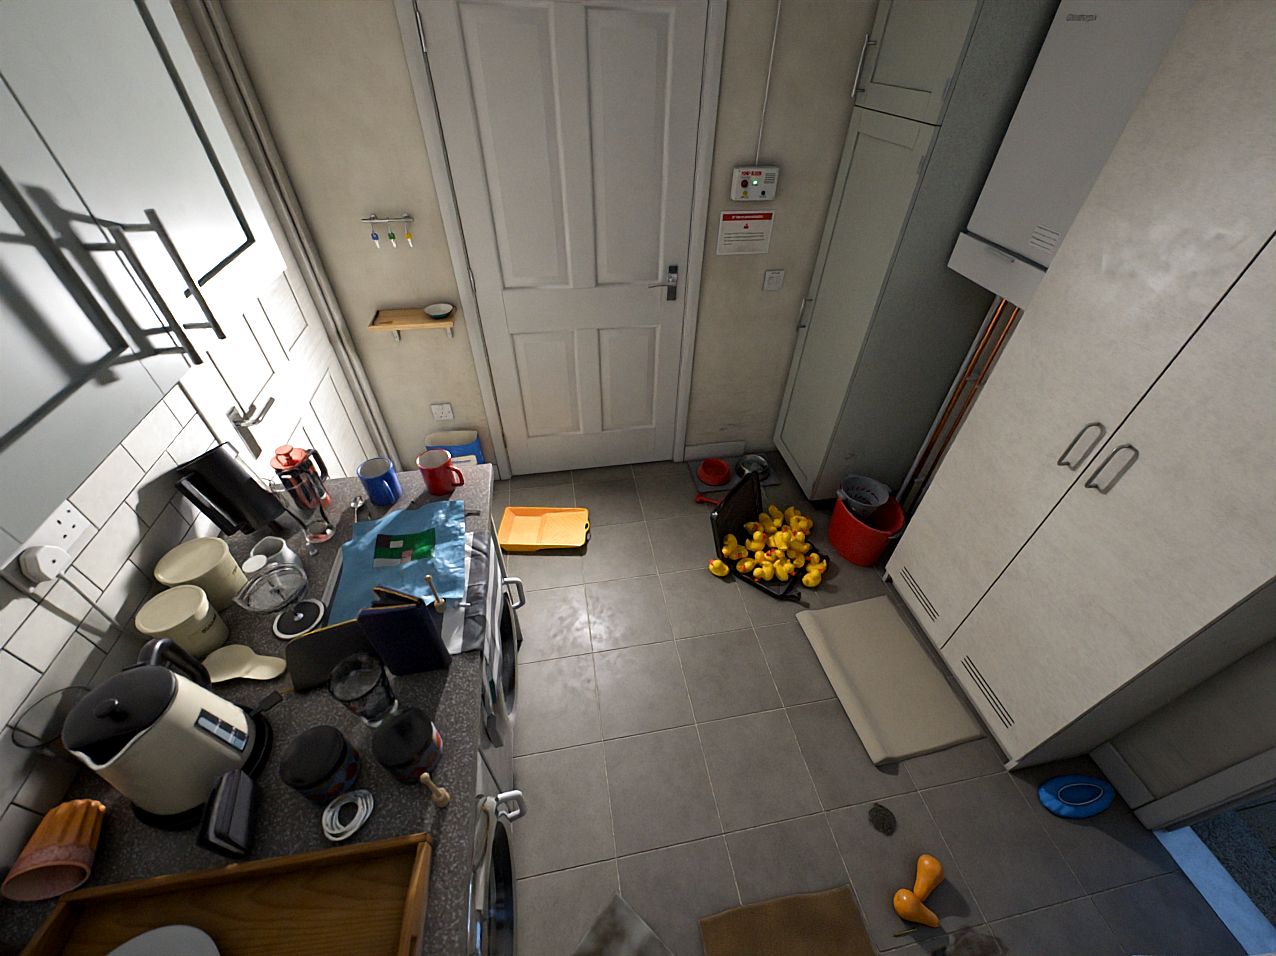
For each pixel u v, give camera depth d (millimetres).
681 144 1834
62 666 798
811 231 2130
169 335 676
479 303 2075
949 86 1421
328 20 1462
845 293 2038
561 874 1451
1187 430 1088
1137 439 1184
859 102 1816
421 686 927
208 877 681
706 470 2774
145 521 981
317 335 1866
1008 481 1543
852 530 2226
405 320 1955
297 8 1435
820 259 2181
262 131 1546
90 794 786
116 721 657
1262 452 975
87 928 665
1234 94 961
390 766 754
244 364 1410
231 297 814
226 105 1453
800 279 2265
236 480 1087
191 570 968
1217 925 1406
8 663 724
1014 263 1504
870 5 1669
